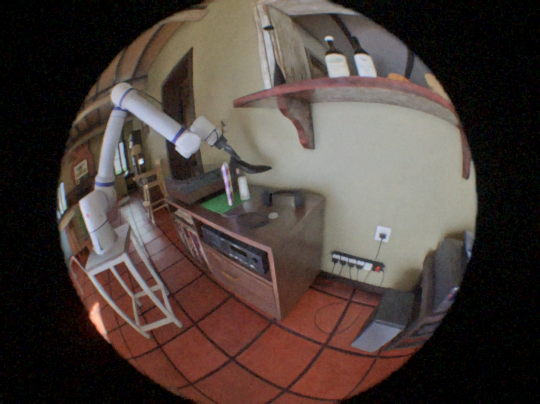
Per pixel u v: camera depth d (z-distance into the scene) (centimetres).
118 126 52.2
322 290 99.0
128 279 108.2
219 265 88.0
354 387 22.4
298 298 83.5
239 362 55.4
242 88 90.3
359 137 63.2
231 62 84.5
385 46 95.0
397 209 62.1
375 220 72.3
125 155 412.2
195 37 88.2
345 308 80.5
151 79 190.0
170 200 107.1
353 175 72.7
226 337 71.7
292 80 75.7
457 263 19.3
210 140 82.0
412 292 51.8
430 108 24.7
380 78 26.8
